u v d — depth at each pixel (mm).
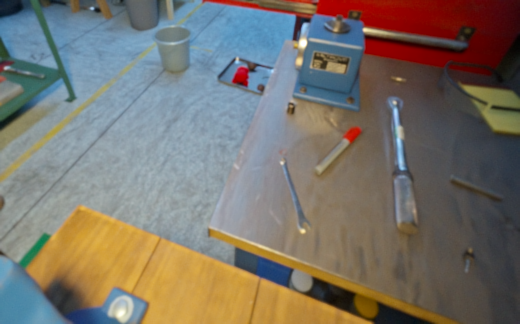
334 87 595
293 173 454
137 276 293
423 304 319
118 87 1968
